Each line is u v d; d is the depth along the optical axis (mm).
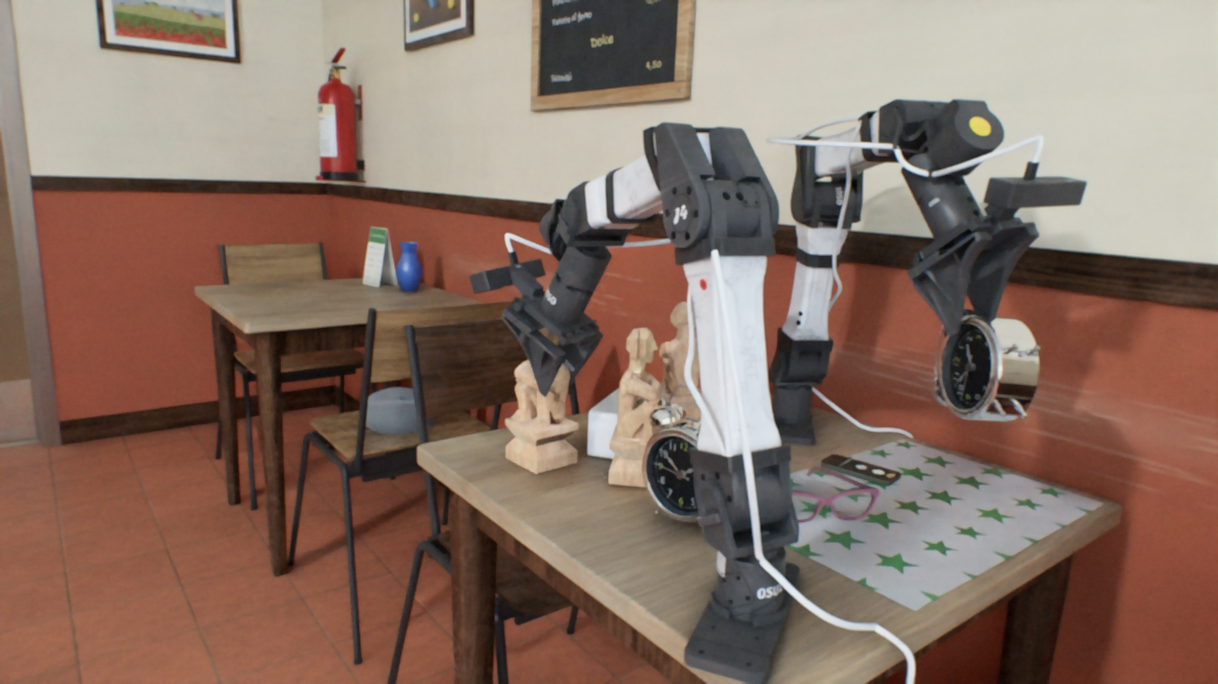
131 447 3099
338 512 2589
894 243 1267
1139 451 1025
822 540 877
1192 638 997
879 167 1291
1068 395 1089
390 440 1977
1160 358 995
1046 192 772
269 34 3287
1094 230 1042
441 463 1067
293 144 3428
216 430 3332
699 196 671
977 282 892
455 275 2597
